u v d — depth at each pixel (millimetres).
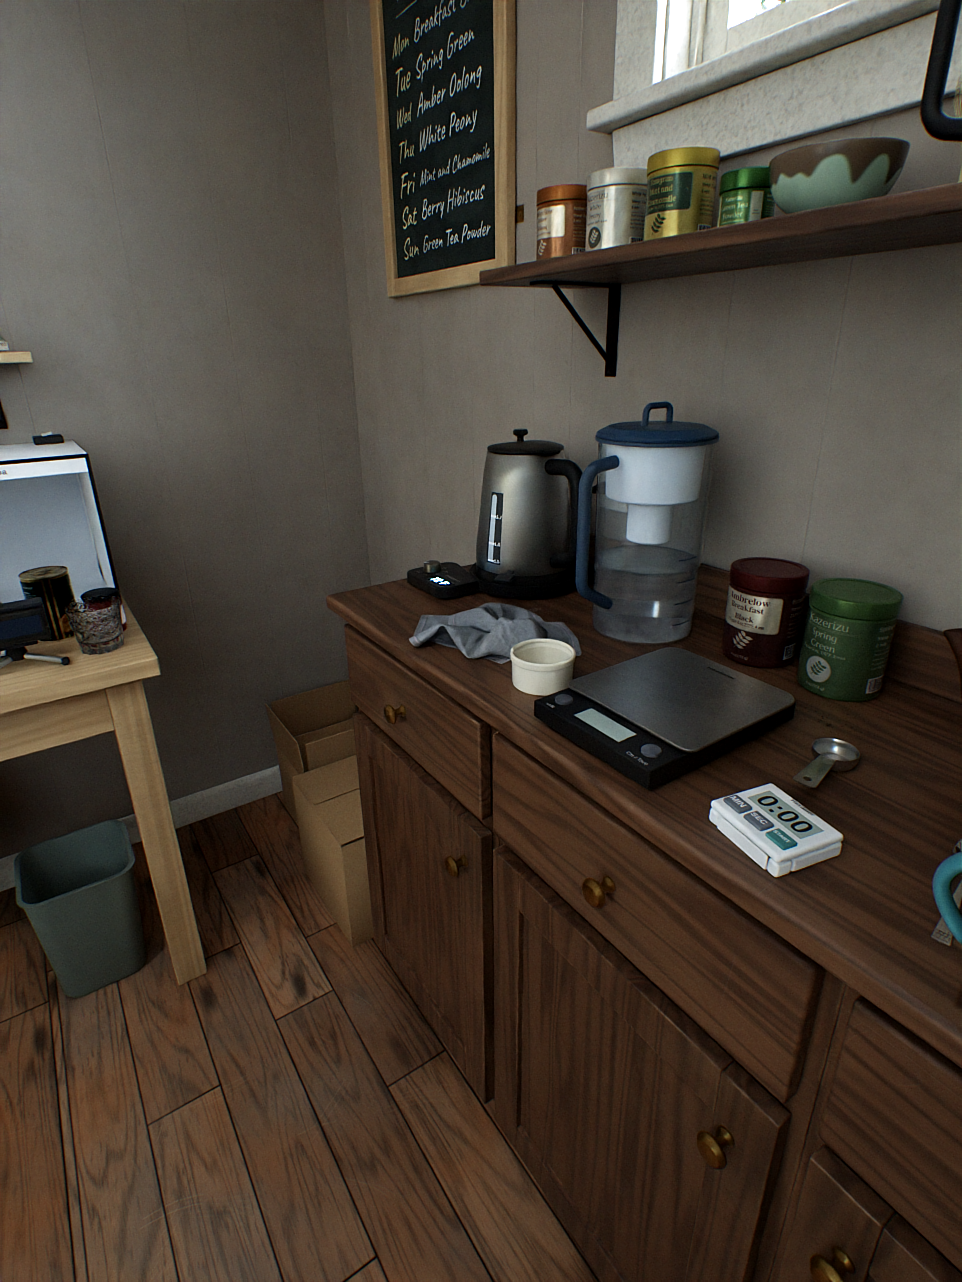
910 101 657
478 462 1441
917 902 474
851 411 783
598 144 996
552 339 1169
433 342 1481
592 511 1182
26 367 1448
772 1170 567
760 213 724
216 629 1846
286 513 1856
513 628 858
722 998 562
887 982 417
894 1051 438
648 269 830
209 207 1542
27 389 1460
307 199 1649
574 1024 791
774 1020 519
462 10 1154
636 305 1004
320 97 1598
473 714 828
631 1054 706
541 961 824
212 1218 1063
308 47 1554
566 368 1157
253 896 1694
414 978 1218
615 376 1066
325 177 1656
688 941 581
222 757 1971
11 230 1368
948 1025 390
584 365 1120
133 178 1450
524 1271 992
